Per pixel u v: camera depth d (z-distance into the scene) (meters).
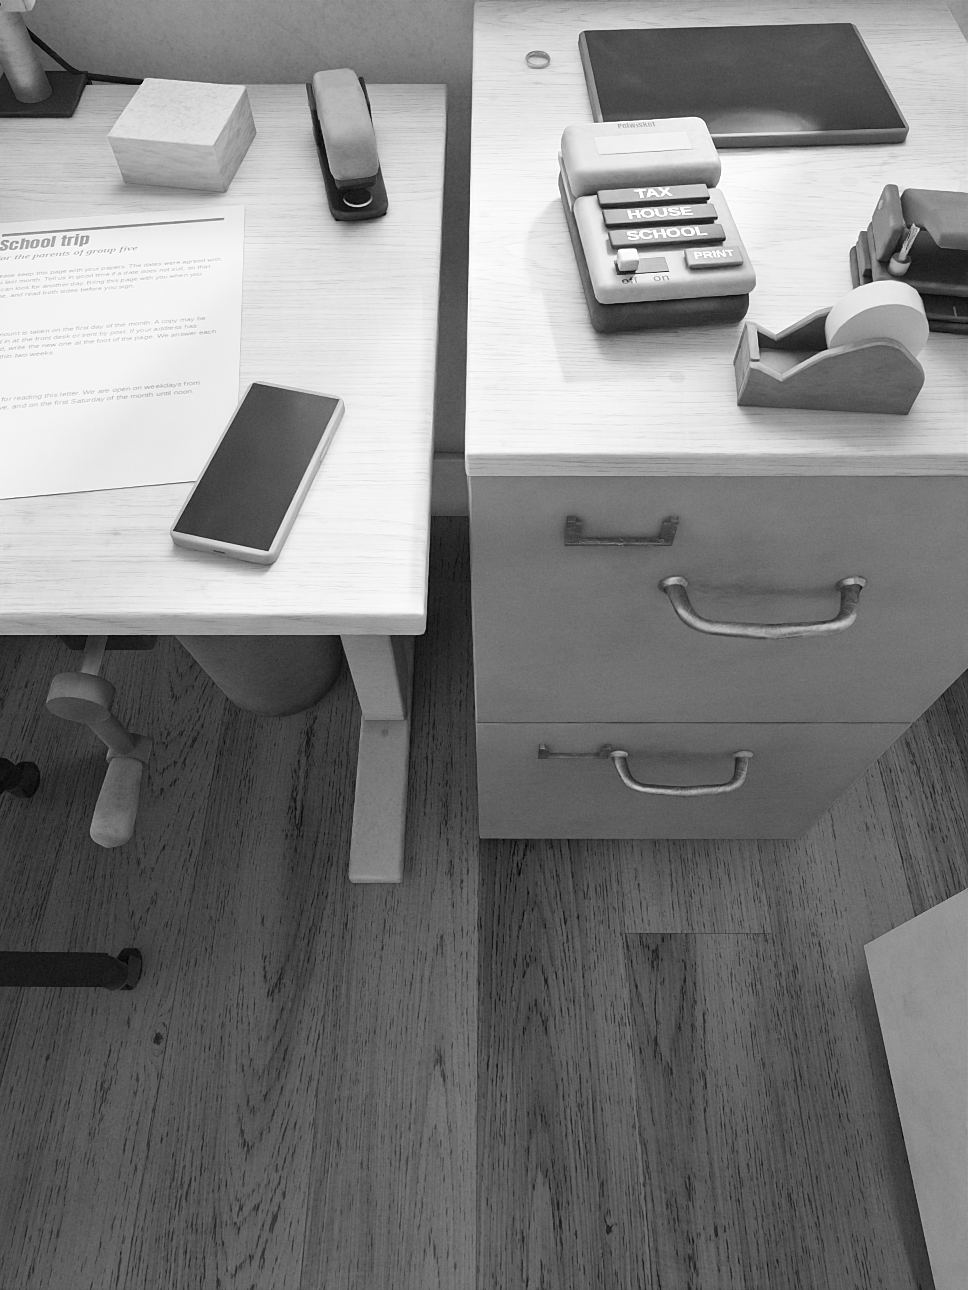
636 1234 0.958
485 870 1.163
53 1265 0.946
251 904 1.142
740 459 0.503
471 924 1.128
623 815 1.052
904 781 1.225
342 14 0.836
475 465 0.508
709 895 1.146
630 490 0.536
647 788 0.867
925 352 0.542
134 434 0.589
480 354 0.543
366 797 1.178
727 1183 0.982
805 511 0.553
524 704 0.792
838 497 0.541
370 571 0.532
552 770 0.929
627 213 0.546
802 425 0.511
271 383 0.601
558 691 0.770
